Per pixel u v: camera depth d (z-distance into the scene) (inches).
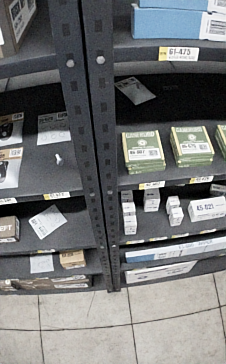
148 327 62.94
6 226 37.53
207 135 26.82
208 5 12.56
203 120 30.63
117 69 35.19
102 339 61.50
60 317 64.61
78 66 14.72
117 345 60.58
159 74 35.55
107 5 11.60
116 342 61.02
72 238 38.82
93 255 52.77
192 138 26.62
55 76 34.83
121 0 18.95
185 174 26.60
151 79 34.89
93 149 21.09
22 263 51.87
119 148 28.49
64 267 50.10
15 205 41.83
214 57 15.00
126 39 14.63
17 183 26.39
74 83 15.71
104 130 19.48
